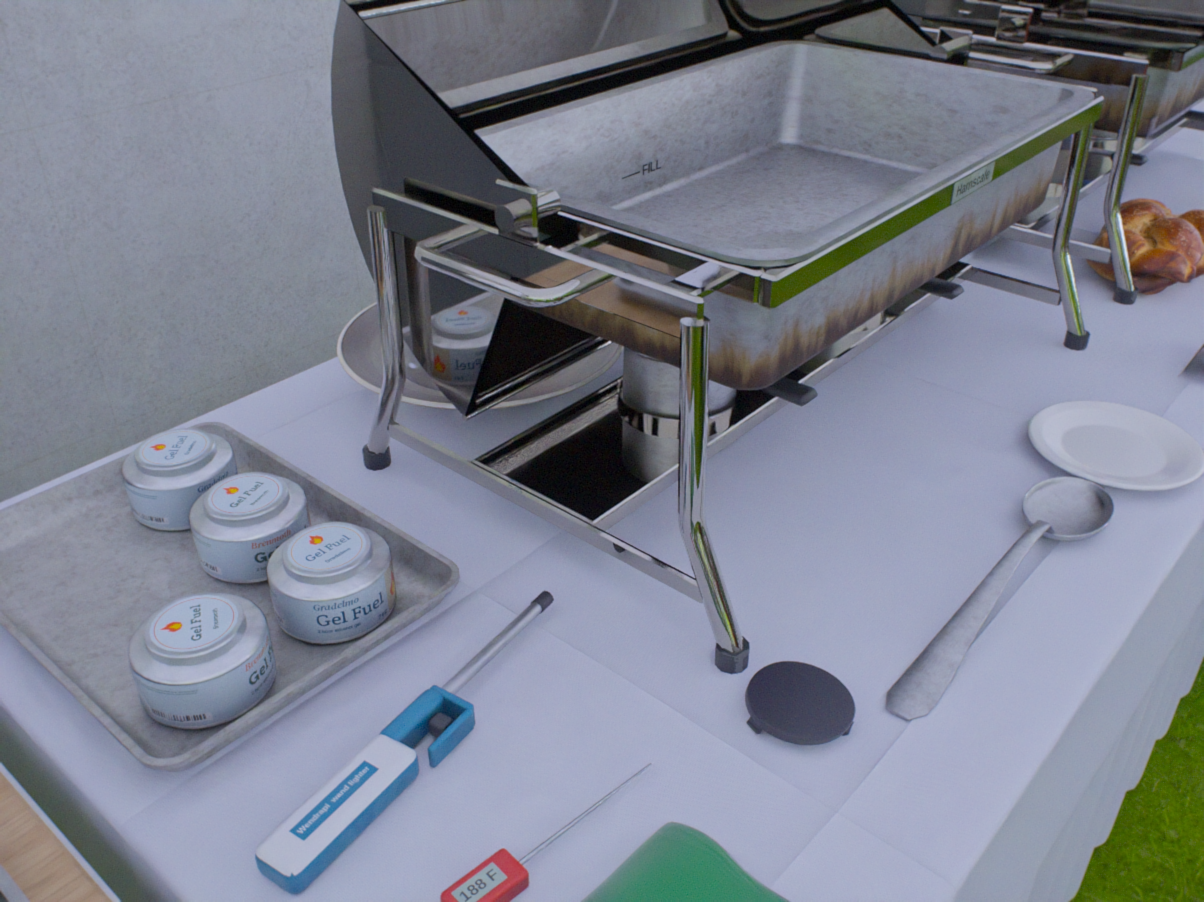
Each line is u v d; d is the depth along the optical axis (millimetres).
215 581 809
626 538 857
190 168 2032
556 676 728
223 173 2085
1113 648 753
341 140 815
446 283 801
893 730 687
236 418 1014
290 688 683
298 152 2200
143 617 775
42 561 830
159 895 624
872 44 1123
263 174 2154
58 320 1946
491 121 922
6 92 1747
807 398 831
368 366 1013
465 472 856
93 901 586
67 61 1800
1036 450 967
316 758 668
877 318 1062
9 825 628
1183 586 948
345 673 730
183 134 1999
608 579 814
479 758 668
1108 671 757
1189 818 1550
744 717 696
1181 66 1140
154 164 1979
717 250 657
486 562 832
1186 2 1088
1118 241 1205
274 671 718
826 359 990
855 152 1146
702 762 665
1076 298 1115
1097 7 1143
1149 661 956
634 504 811
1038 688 718
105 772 659
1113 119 1221
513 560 834
